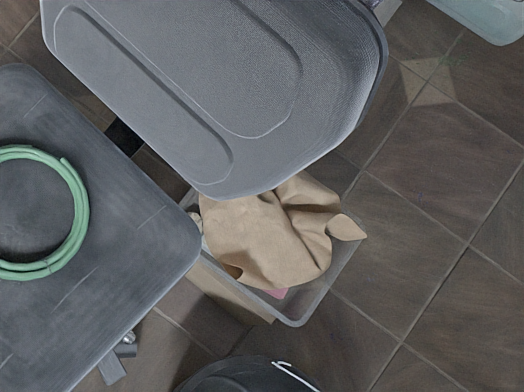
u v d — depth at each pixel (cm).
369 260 143.6
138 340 140.7
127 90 85.3
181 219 98.7
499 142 148.5
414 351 140.0
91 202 98.2
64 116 101.7
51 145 100.1
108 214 97.8
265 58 61.1
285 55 58.9
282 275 123.3
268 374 119.8
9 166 99.5
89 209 96.1
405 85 151.2
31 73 103.5
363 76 56.2
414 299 141.9
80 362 94.8
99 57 84.8
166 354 140.1
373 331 140.6
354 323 141.0
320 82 58.6
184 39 68.5
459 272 142.9
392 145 148.5
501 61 152.2
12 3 156.1
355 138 149.0
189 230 98.4
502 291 142.0
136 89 83.4
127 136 109.0
